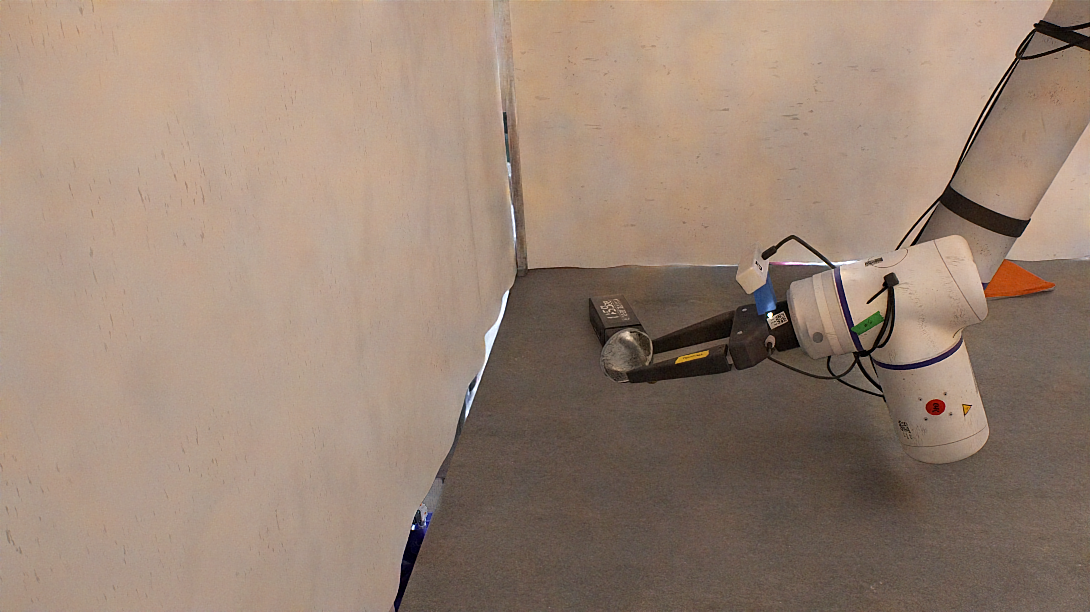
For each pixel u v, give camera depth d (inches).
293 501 26.13
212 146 21.66
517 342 60.92
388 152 37.59
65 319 16.43
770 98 67.51
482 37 60.84
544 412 51.57
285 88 26.79
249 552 24.02
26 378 15.21
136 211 19.02
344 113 32.81
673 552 39.15
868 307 35.70
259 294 24.70
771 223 71.61
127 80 18.47
